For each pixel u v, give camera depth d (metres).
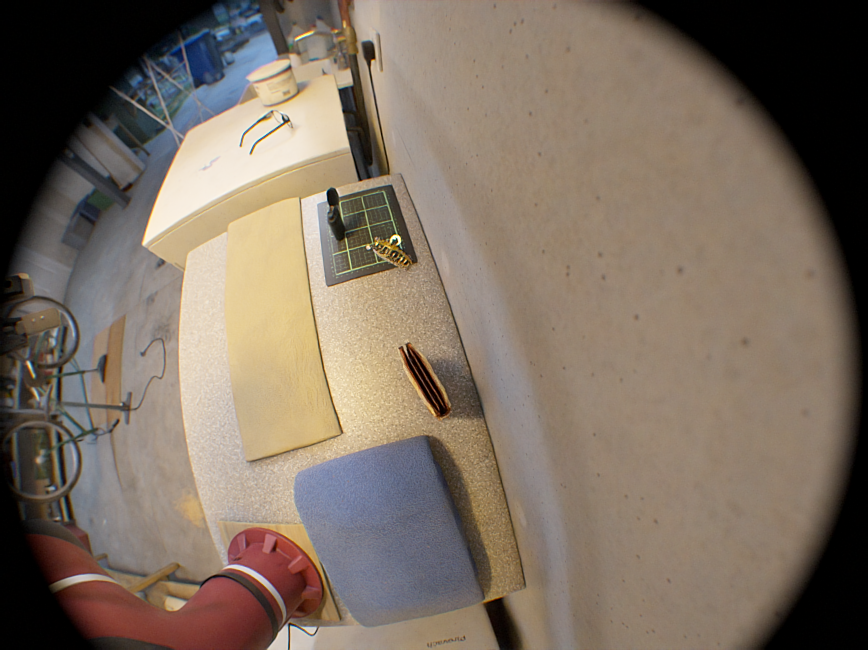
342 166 0.477
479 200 0.188
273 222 0.445
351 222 0.450
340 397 0.402
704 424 0.059
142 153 1.820
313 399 0.391
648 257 0.067
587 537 0.151
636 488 0.098
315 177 0.482
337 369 0.408
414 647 0.481
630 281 0.080
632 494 0.102
